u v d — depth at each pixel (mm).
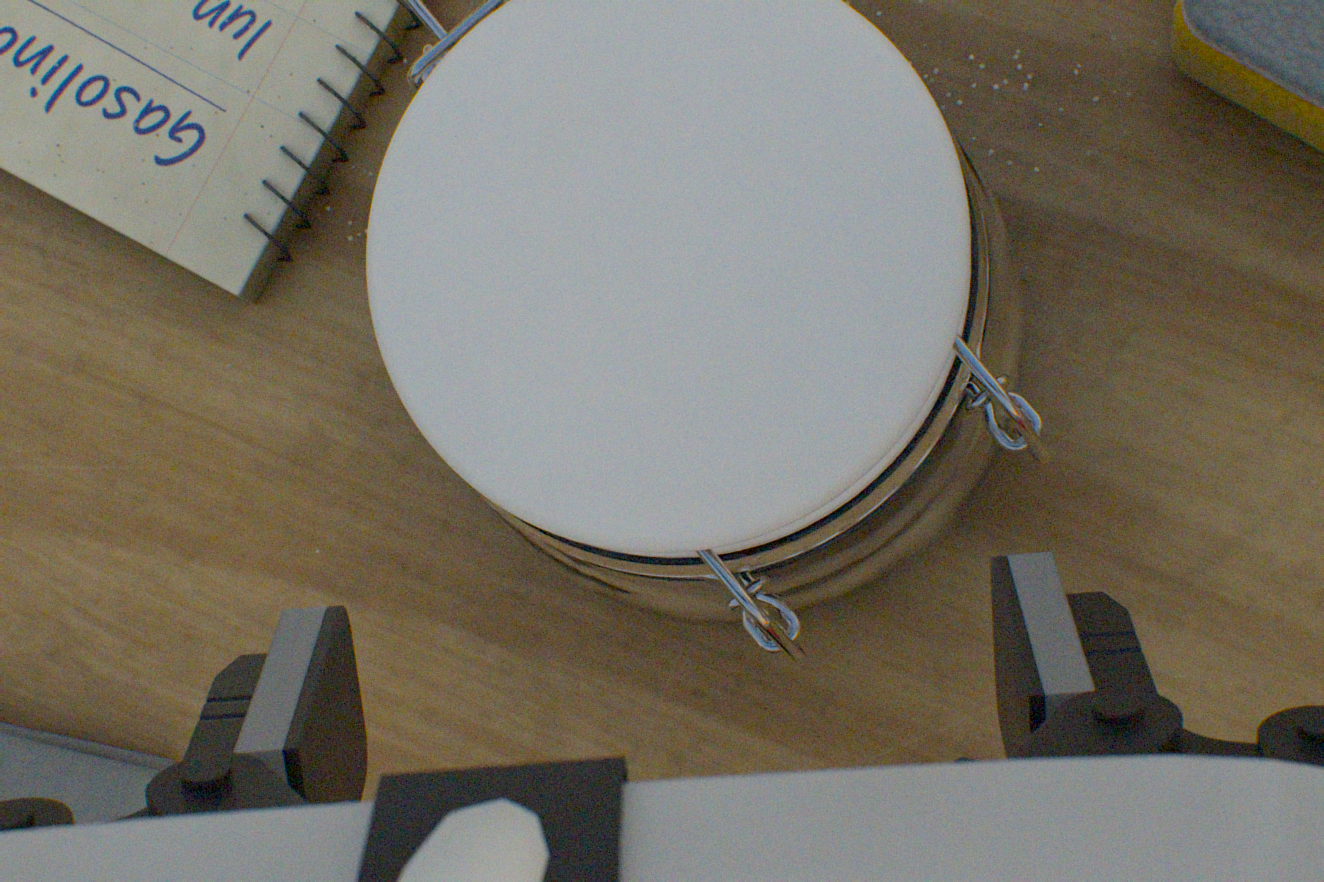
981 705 479
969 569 483
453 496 500
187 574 507
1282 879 106
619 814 111
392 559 501
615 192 392
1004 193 490
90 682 507
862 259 386
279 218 501
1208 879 105
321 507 504
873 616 484
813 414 385
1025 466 483
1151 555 478
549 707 492
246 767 254
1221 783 113
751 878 108
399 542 501
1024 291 488
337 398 506
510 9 403
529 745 492
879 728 482
